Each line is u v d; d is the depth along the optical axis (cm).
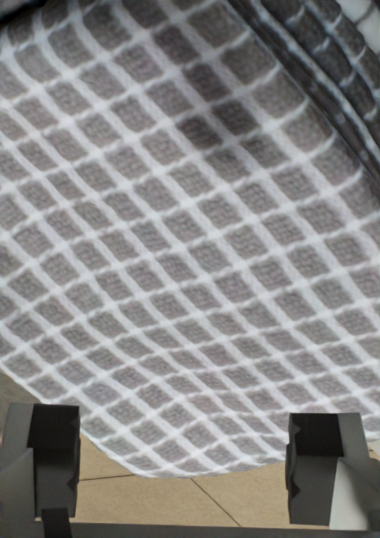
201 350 35.3
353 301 31.8
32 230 34.2
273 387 35.8
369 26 31.0
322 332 32.9
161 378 37.5
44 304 35.8
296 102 28.2
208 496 244.4
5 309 36.1
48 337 36.7
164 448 39.6
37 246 34.5
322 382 34.9
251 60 27.6
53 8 28.8
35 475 25.4
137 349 36.4
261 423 37.5
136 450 39.8
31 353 37.2
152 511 256.3
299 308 32.5
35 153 32.0
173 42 27.8
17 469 24.7
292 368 34.8
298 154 29.1
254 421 37.5
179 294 33.8
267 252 31.6
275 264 31.8
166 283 33.7
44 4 30.0
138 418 38.9
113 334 36.0
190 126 29.5
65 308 35.8
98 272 34.6
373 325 32.2
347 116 30.1
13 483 24.7
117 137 30.6
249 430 38.4
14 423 25.7
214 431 39.0
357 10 30.7
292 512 25.9
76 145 31.1
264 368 35.1
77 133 30.9
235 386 36.4
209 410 38.3
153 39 28.0
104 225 33.1
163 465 40.3
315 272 31.5
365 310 31.9
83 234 33.8
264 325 33.5
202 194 31.0
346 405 35.4
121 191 31.8
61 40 28.7
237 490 239.3
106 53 28.6
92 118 30.3
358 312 31.9
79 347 36.8
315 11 29.5
